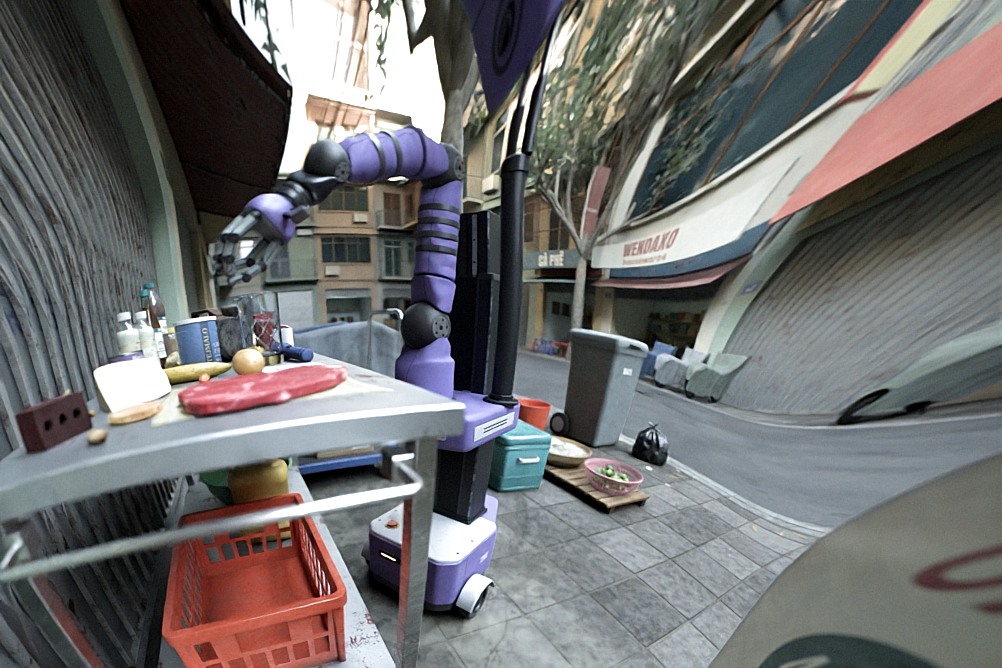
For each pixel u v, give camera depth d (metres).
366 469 2.187
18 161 0.671
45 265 0.643
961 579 0.229
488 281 0.735
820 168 4.423
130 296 1.379
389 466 0.372
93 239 0.935
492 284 0.734
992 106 4.245
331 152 0.382
